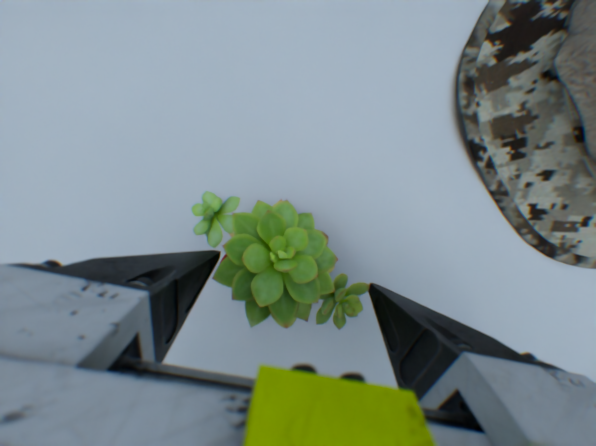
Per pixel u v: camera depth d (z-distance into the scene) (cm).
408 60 18.9
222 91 19.2
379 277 19.6
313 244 11.3
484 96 17.6
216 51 19.0
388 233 19.5
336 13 18.8
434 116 19.1
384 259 19.6
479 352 6.7
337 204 19.4
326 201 19.4
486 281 19.5
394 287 19.7
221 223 12.7
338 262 19.6
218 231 12.3
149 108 19.3
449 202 19.3
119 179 19.6
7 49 19.2
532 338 19.7
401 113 19.1
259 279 10.5
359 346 19.9
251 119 19.2
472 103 17.7
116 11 19.0
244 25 18.9
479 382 5.6
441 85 18.9
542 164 17.2
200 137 19.3
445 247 19.5
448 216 19.4
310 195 19.4
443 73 18.9
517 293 19.6
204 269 9.9
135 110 19.3
